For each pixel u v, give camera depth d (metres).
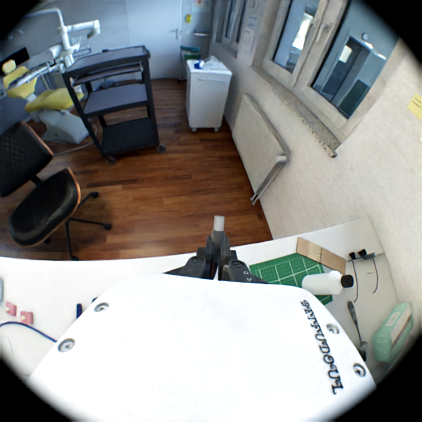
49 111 1.578
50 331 0.231
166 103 2.440
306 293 0.057
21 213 0.728
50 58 0.849
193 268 0.089
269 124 1.129
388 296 0.326
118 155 1.721
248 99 1.343
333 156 0.659
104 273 0.334
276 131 1.088
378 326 0.274
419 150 0.259
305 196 0.920
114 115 2.169
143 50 0.965
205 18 2.076
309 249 0.407
